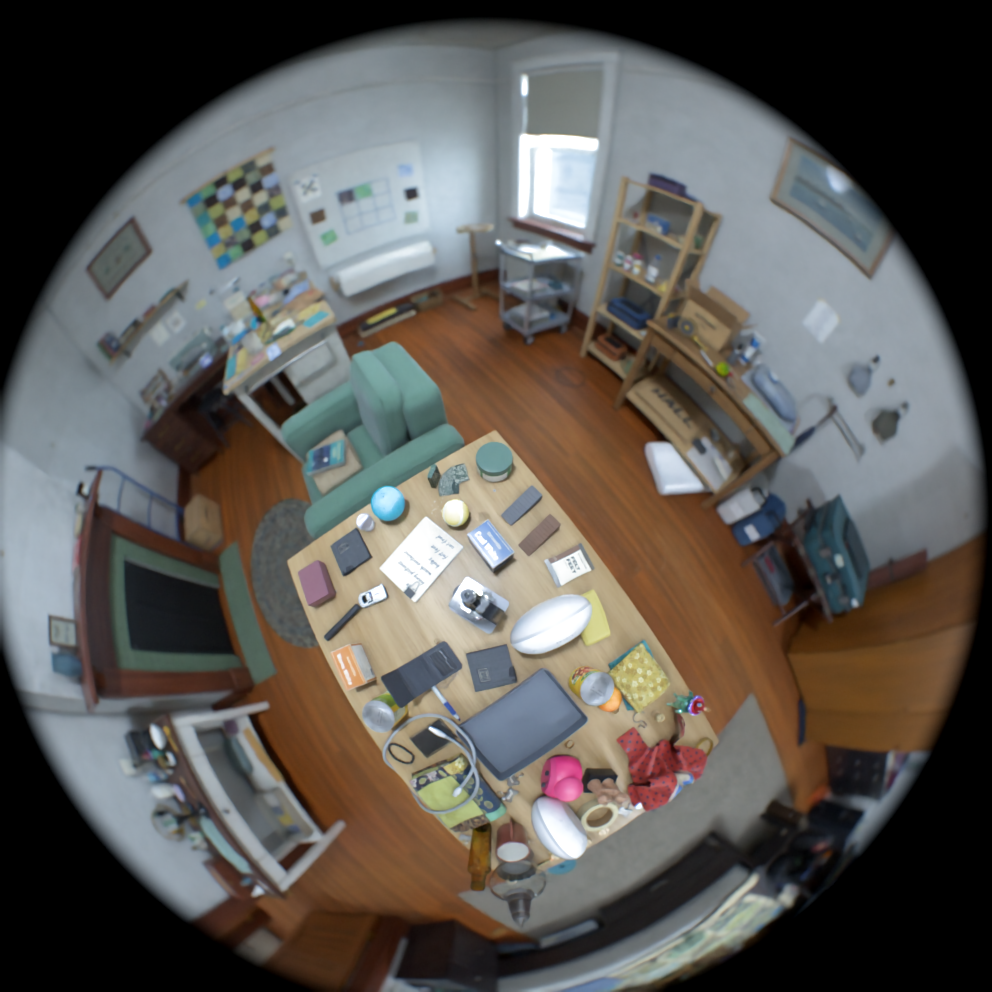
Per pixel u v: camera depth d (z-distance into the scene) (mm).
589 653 612
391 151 788
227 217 574
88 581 335
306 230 1106
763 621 1225
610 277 1521
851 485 698
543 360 1971
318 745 1083
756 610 1258
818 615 994
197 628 1019
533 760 496
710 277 913
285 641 1296
